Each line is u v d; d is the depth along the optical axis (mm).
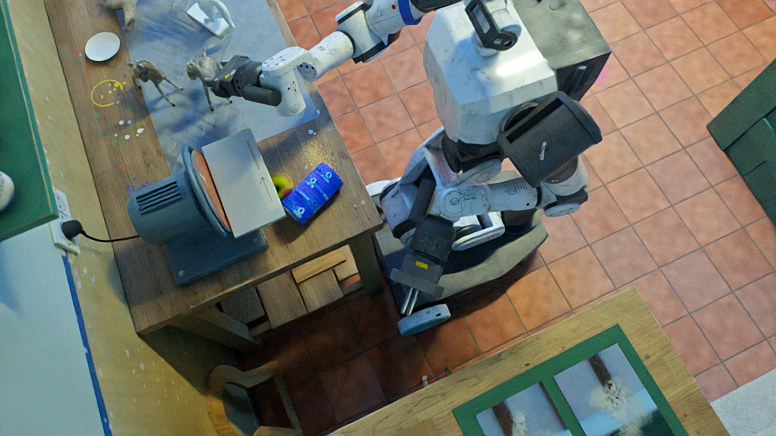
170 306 1289
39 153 837
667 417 1136
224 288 1299
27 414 795
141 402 1153
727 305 2096
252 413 1926
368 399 2028
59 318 986
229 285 1301
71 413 899
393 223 1621
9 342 825
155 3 1618
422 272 1162
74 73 1541
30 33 1435
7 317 845
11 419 759
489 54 999
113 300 1232
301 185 1308
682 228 2213
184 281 1283
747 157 2210
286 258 1319
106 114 1487
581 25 1022
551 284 2153
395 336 2108
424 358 2073
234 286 1300
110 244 1351
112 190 1404
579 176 1077
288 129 1447
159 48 1558
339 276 2007
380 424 1158
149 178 1412
